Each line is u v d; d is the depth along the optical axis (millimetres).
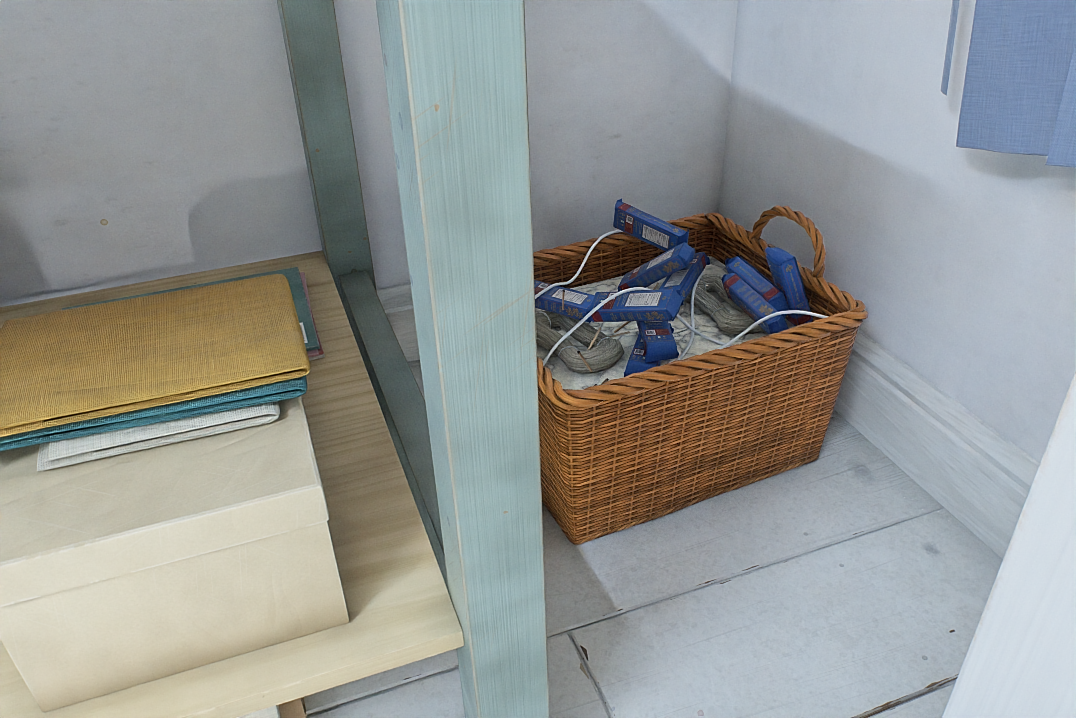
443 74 401
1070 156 733
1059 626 217
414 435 867
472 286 466
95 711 587
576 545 1021
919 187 1007
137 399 587
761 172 1309
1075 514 205
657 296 996
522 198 449
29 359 628
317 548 597
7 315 1062
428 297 468
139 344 641
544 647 651
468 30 395
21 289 1118
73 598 546
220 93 1083
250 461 590
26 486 574
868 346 1143
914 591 949
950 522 1037
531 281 478
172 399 597
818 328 975
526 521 574
